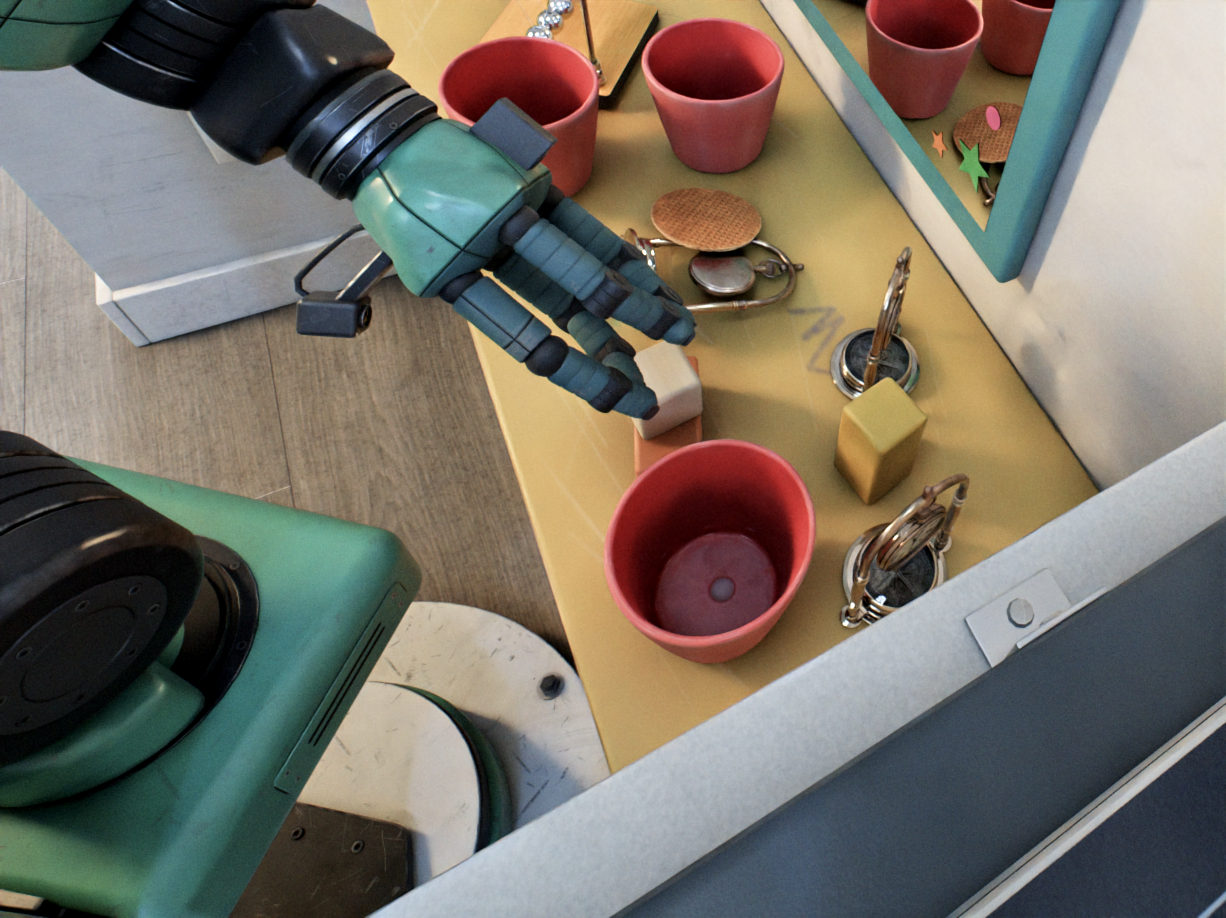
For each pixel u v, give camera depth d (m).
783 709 0.228
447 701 0.846
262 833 0.486
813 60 0.854
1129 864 0.155
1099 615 0.226
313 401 1.104
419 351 1.174
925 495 0.466
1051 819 0.194
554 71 0.697
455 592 0.995
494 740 0.875
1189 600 0.233
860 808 0.189
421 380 1.149
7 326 1.093
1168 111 0.461
